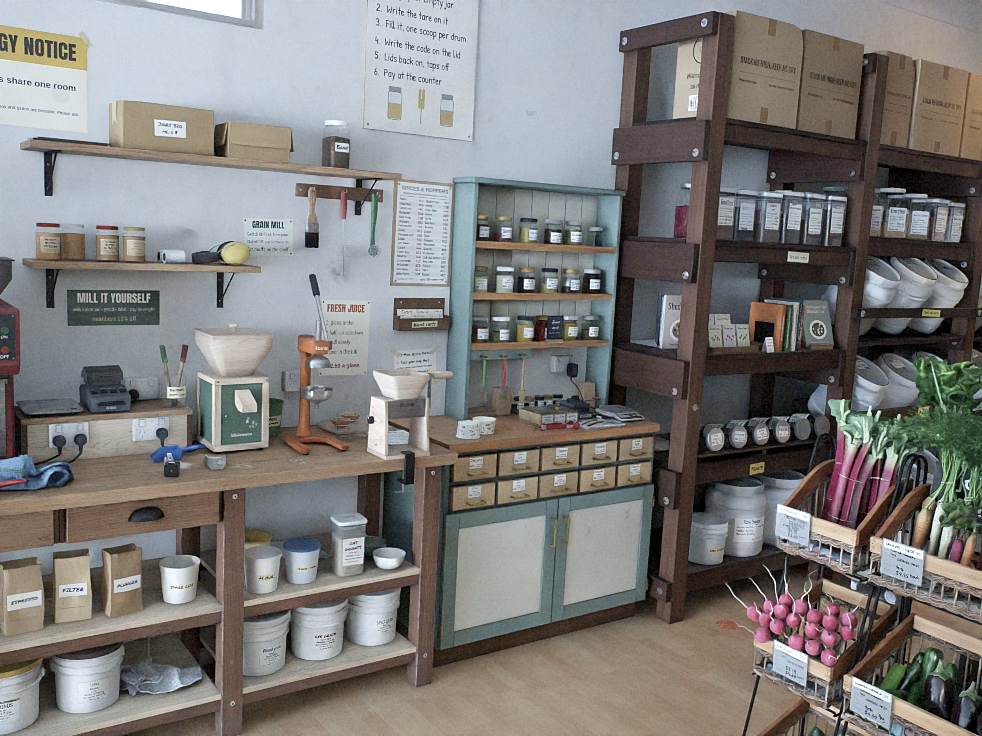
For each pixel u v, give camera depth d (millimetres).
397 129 3620
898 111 4533
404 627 3750
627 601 4050
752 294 4964
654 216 4476
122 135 2896
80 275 3056
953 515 2283
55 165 2966
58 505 2536
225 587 2927
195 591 2970
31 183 2935
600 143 4220
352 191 3543
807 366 4400
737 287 4888
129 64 3046
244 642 3083
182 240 3227
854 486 2592
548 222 3994
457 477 3436
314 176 3466
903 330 5030
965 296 5140
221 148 3165
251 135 3122
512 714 3255
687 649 3853
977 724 2172
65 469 2634
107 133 3039
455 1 3682
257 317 3421
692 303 3907
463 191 3755
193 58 3158
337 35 3436
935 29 5547
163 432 3021
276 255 3426
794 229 4259
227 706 2991
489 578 3601
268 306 3439
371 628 3363
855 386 4658
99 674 2818
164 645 3294
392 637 3429
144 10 3048
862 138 4423
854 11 5097
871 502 2608
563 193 4124
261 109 3316
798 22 4853
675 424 4016
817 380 4643
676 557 4055
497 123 3890
